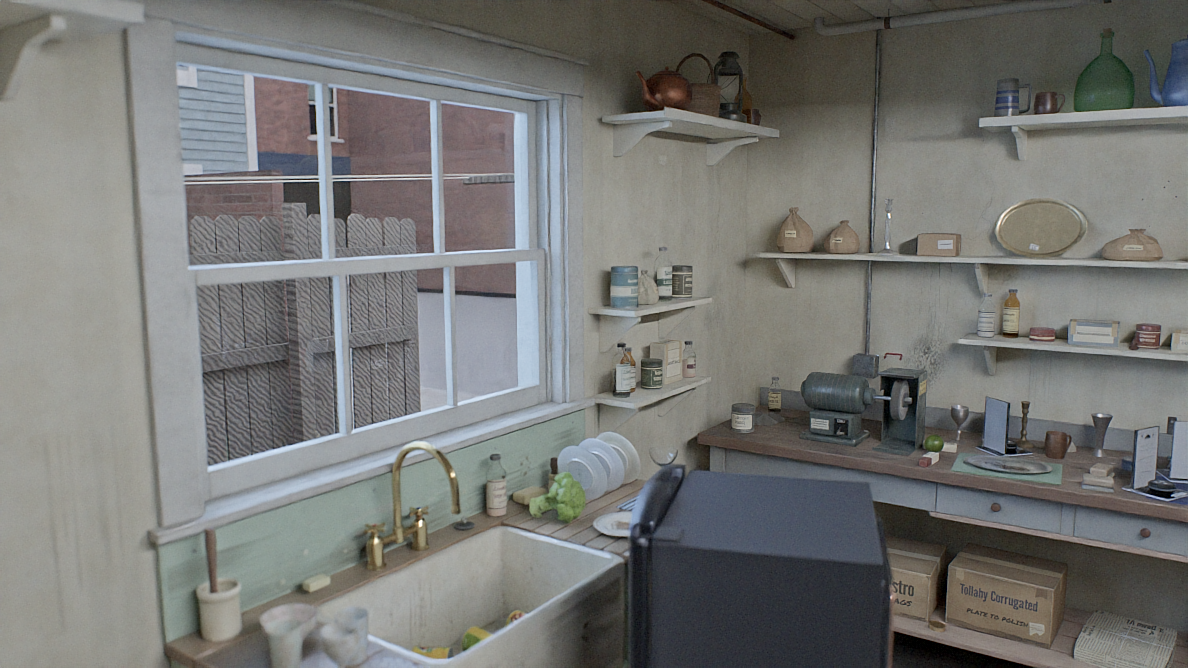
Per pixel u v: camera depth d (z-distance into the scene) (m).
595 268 3.147
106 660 1.765
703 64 3.722
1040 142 3.423
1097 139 3.308
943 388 3.743
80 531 1.705
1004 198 3.521
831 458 3.361
